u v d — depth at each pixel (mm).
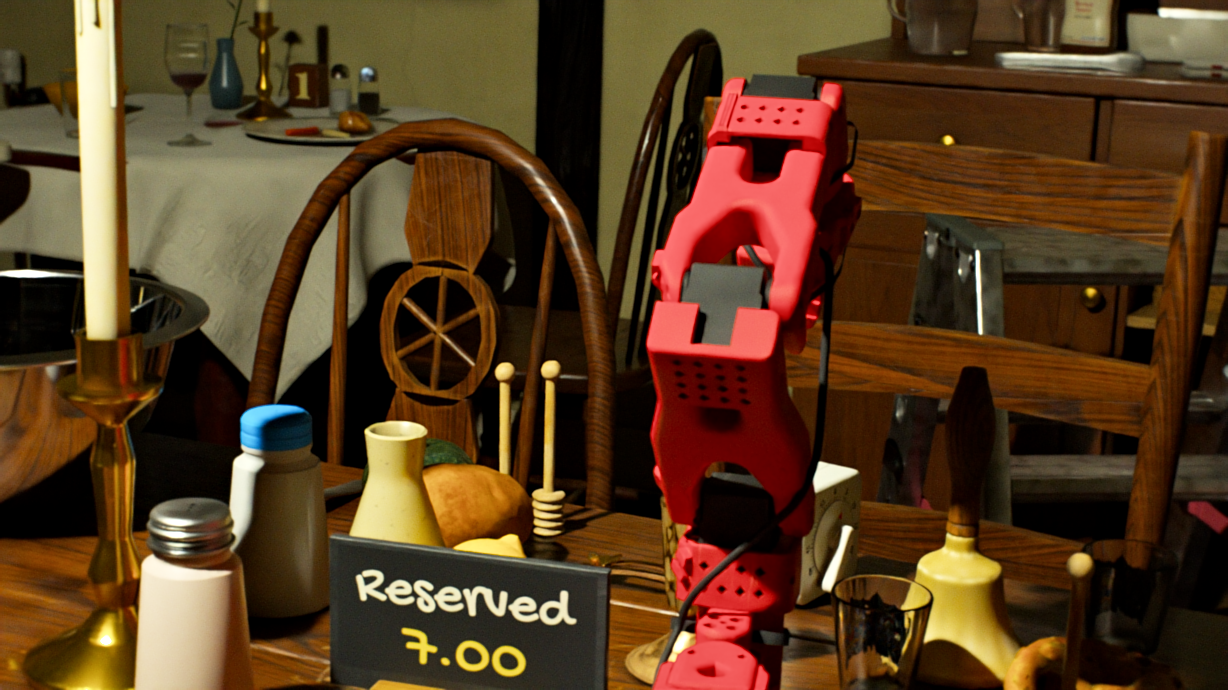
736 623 828
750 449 786
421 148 1666
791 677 996
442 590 913
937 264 2227
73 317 1325
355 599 927
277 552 1045
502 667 912
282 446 1041
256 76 3827
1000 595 1005
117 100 913
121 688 942
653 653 994
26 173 2743
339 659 937
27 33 4041
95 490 958
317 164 2735
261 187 2701
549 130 3572
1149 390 1400
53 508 1195
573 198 3579
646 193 3527
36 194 2734
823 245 906
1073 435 2772
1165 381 1389
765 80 866
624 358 2843
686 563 841
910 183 1476
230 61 3296
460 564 907
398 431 1009
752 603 839
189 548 875
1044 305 2753
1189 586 2526
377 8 3683
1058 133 2697
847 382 1507
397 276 3679
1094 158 2764
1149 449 1399
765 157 846
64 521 1202
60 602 1071
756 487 837
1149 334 2974
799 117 834
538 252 3632
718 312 754
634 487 3647
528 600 901
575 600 894
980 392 986
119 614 969
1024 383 1451
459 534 1081
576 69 3525
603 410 1587
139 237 2714
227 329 2724
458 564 907
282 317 1729
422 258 1677
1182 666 1025
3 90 4097
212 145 2870
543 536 1200
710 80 2896
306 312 2757
